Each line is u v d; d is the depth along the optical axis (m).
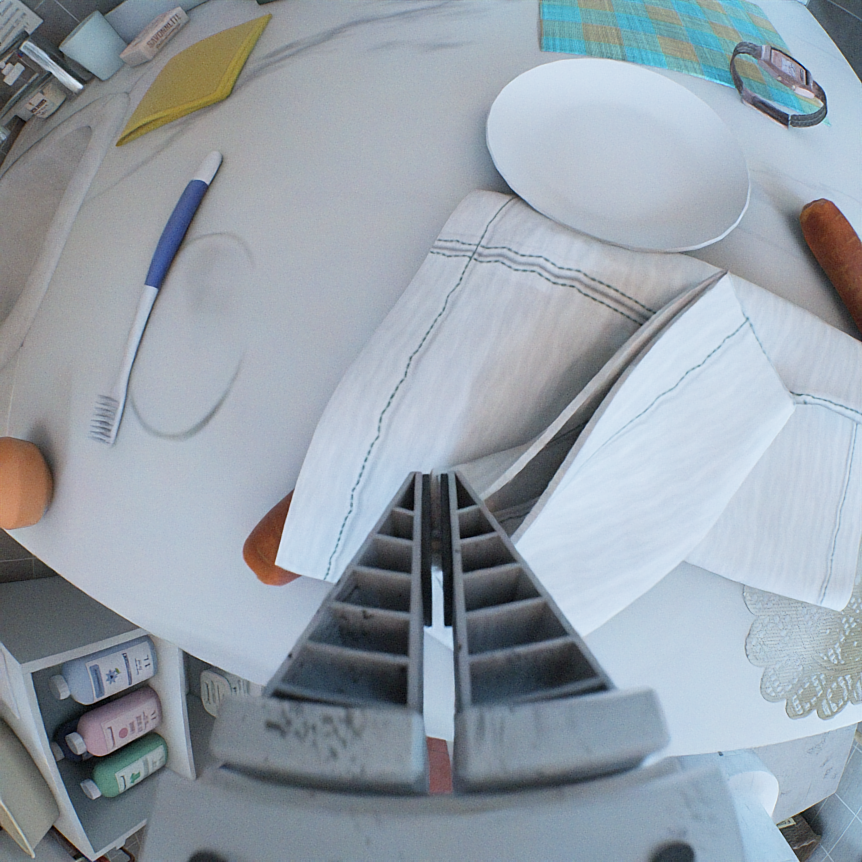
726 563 0.131
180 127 0.231
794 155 0.144
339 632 0.080
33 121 0.365
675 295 0.131
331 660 0.068
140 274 0.215
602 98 0.163
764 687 0.125
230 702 0.052
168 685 0.694
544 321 0.138
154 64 0.269
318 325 0.184
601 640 0.147
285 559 0.142
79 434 0.214
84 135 0.294
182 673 0.701
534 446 0.113
